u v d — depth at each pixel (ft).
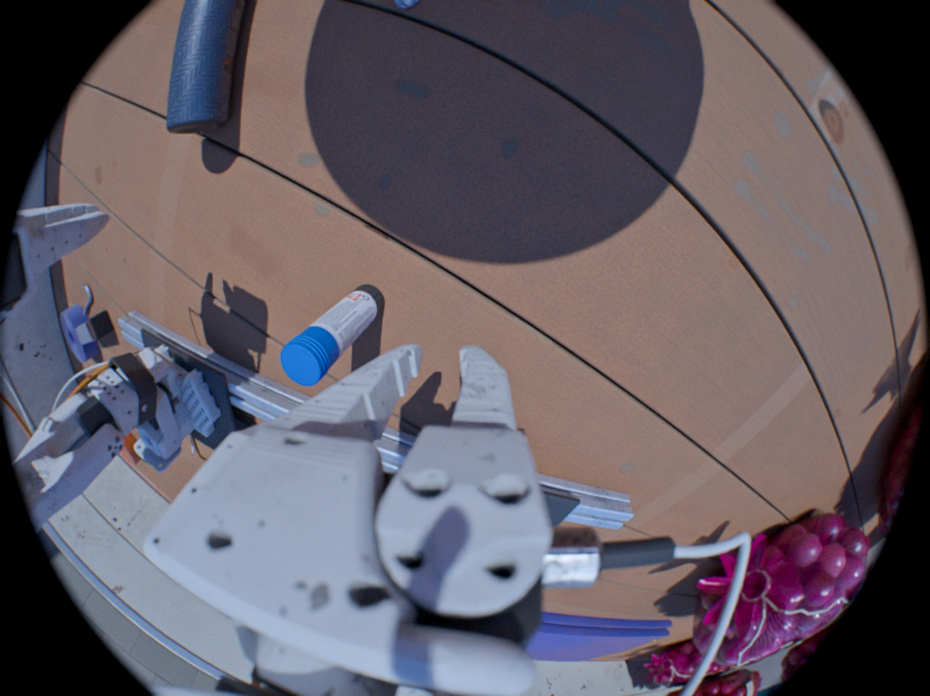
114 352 1.119
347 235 0.688
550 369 0.782
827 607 0.544
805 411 0.714
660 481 0.932
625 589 1.422
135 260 0.808
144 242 0.773
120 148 0.589
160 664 2.148
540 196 0.595
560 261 0.653
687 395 0.759
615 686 2.585
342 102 0.539
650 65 0.416
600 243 0.620
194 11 0.283
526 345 0.760
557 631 1.571
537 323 0.729
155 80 0.478
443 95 0.519
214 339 0.911
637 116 0.478
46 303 0.991
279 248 0.724
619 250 0.620
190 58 0.351
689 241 0.578
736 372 0.701
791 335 0.632
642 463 0.898
